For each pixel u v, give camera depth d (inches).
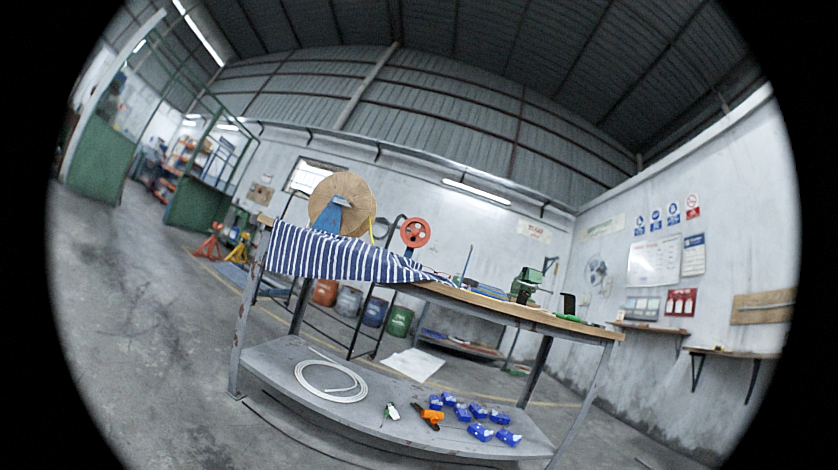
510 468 28.37
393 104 172.37
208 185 110.96
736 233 23.22
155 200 122.68
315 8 142.58
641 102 117.43
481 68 186.54
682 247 49.52
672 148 117.55
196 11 89.16
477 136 169.51
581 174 164.71
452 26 150.30
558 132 172.91
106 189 33.96
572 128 173.97
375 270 28.04
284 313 81.06
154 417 8.07
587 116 172.87
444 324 132.02
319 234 31.57
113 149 32.16
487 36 147.73
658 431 26.84
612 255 95.45
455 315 133.12
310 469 18.66
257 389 30.97
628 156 167.99
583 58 120.57
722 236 29.76
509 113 171.92
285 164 153.47
